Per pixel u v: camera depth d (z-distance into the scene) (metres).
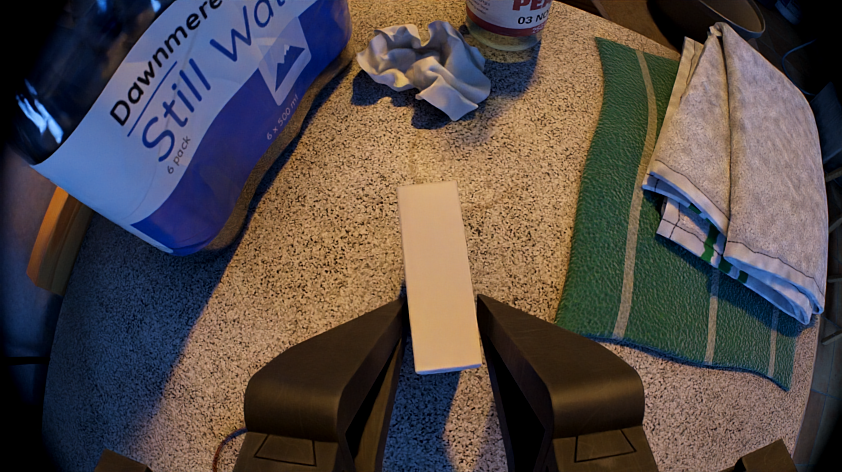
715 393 0.194
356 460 0.096
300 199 0.232
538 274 0.218
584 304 0.209
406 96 0.252
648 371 0.201
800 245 0.185
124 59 0.095
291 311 0.213
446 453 0.191
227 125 0.173
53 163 0.088
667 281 0.213
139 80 0.107
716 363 0.196
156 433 0.189
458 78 0.252
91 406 0.191
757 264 0.186
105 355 0.202
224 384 0.201
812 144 0.208
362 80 0.256
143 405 0.194
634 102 0.249
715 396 0.194
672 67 0.261
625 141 0.238
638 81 0.256
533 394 0.079
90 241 0.226
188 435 0.191
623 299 0.209
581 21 0.276
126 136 0.112
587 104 0.251
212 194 0.181
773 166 0.203
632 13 0.337
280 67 0.187
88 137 0.094
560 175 0.235
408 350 0.207
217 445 0.190
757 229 0.189
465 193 0.232
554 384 0.071
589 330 0.204
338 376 0.077
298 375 0.076
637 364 0.202
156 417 0.192
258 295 0.215
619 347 0.206
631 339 0.203
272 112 0.200
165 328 0.209
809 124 0.213
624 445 0.063
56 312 0.236
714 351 0.199
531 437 0.099
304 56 0.205
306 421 0.068
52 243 0.194
